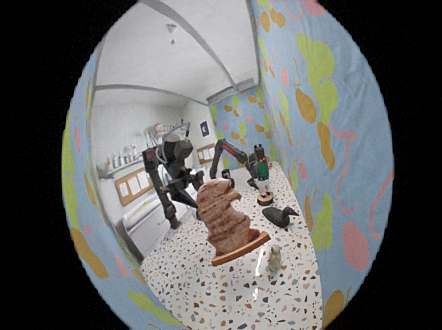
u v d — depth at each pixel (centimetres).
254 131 115.8
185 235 45.9
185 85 131.3
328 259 8.6
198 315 9.9
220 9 23.0
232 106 115.9
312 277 10.5
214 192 24.1
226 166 142.0
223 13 28.0
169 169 27.0
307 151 25.5
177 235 46.5
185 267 27.3
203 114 193.6
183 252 34.9
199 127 203.7
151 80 77.6
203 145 213.3
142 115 109.6
